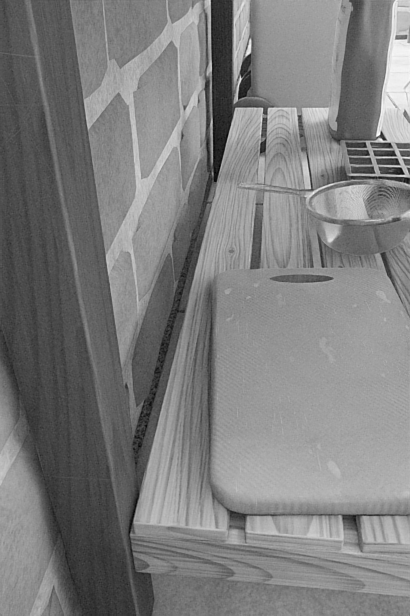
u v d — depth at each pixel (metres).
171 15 1.020
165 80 0.963
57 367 0.378
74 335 0.360
